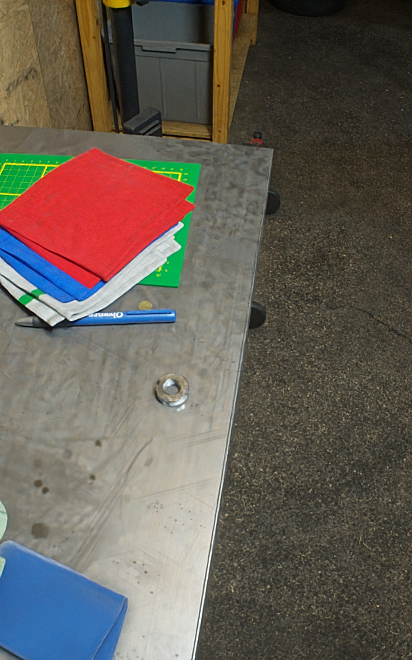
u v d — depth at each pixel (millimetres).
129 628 390
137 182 641
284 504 1342
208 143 693
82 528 431
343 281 1730
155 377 508
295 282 1724
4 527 427
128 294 560
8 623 376
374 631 1175
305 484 1370
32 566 398
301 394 1510
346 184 1979
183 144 692
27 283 546
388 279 1737
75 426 480
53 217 591
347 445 1429
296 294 1699
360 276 1742
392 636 1168
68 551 420
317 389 1519
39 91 1448
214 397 497
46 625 376
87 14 1565
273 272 1745
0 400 492
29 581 393
